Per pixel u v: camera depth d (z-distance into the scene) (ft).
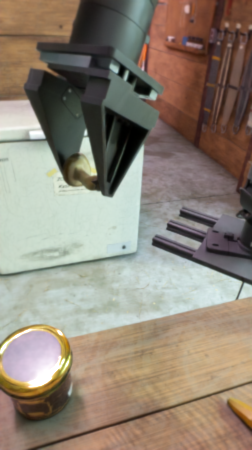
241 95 8.378
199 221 2.320
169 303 5.395
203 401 1.272
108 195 0.958
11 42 4.995
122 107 0.759
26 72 5.326
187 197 8.458
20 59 5.180
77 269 5.990
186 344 1.491
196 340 1.511
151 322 1.588
